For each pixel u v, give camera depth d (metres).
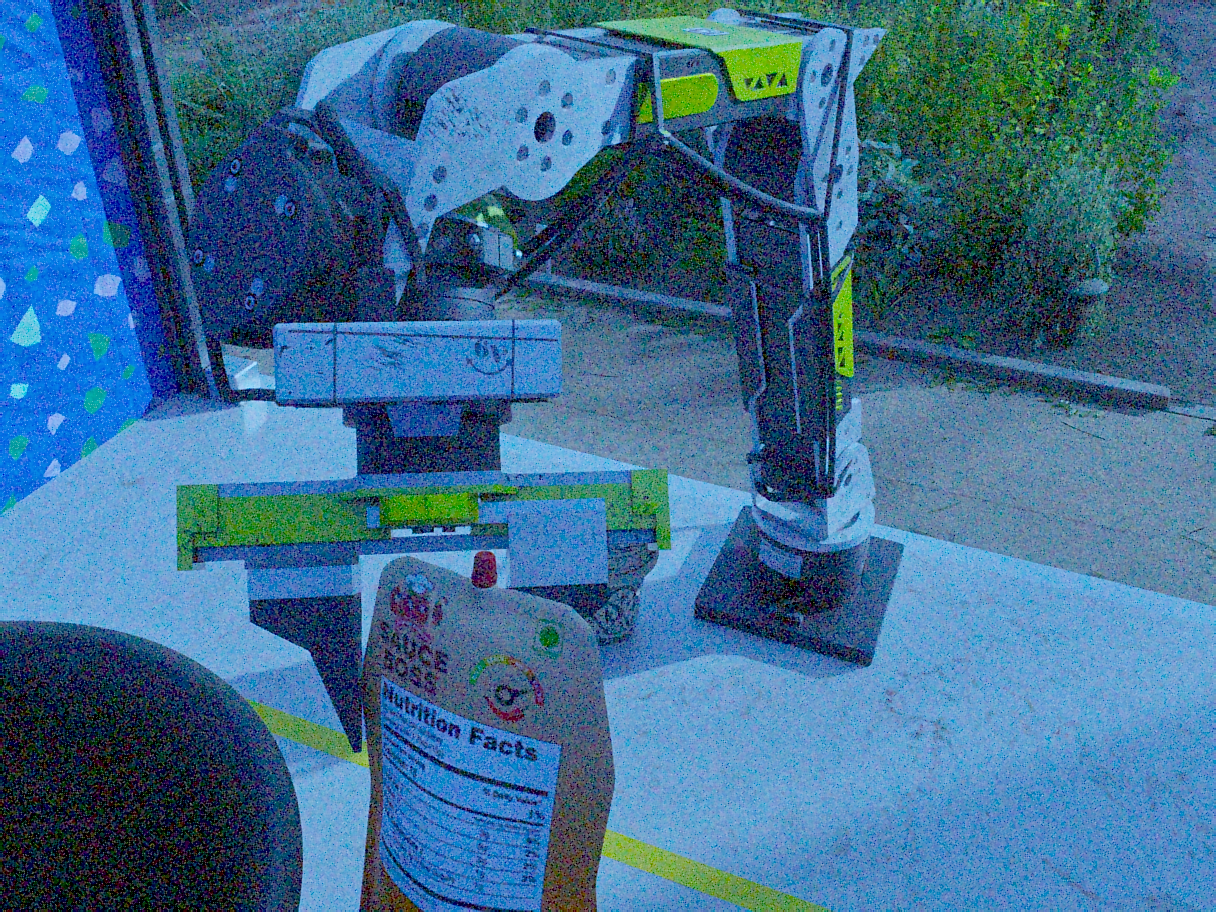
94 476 1.006
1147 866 0.671
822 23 0.587
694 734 0.755
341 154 0.352
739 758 0.738
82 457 1.030
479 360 0.341
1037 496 2.295
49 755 0.514
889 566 0.886
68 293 0.970
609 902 0.647
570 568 0.406
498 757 0.371
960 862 0.672
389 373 0.338
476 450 0.404
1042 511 2.251
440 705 0.379
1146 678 0.805
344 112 0.407
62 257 0.955
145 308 1.062
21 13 0.864
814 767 0.733
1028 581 0.895
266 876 0.396
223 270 0.362
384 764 0.408
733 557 0.893
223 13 6.013
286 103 3.496
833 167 0.565
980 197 3.084
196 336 1.081
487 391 0.342
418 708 0.386
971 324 2.940
